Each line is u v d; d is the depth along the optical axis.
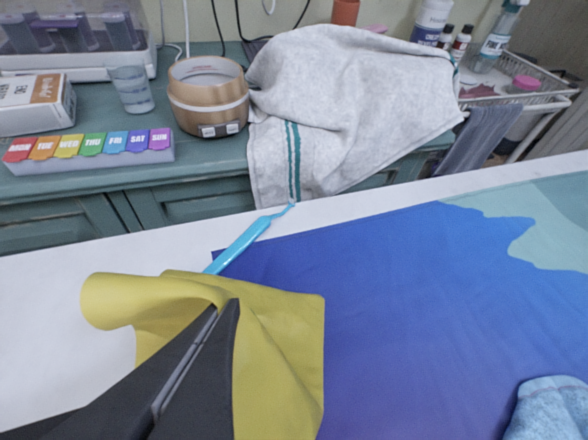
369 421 0.229
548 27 1.948
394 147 0.425
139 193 0.395
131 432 0.064
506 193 0.420
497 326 0.287
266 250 0.330
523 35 2.103
